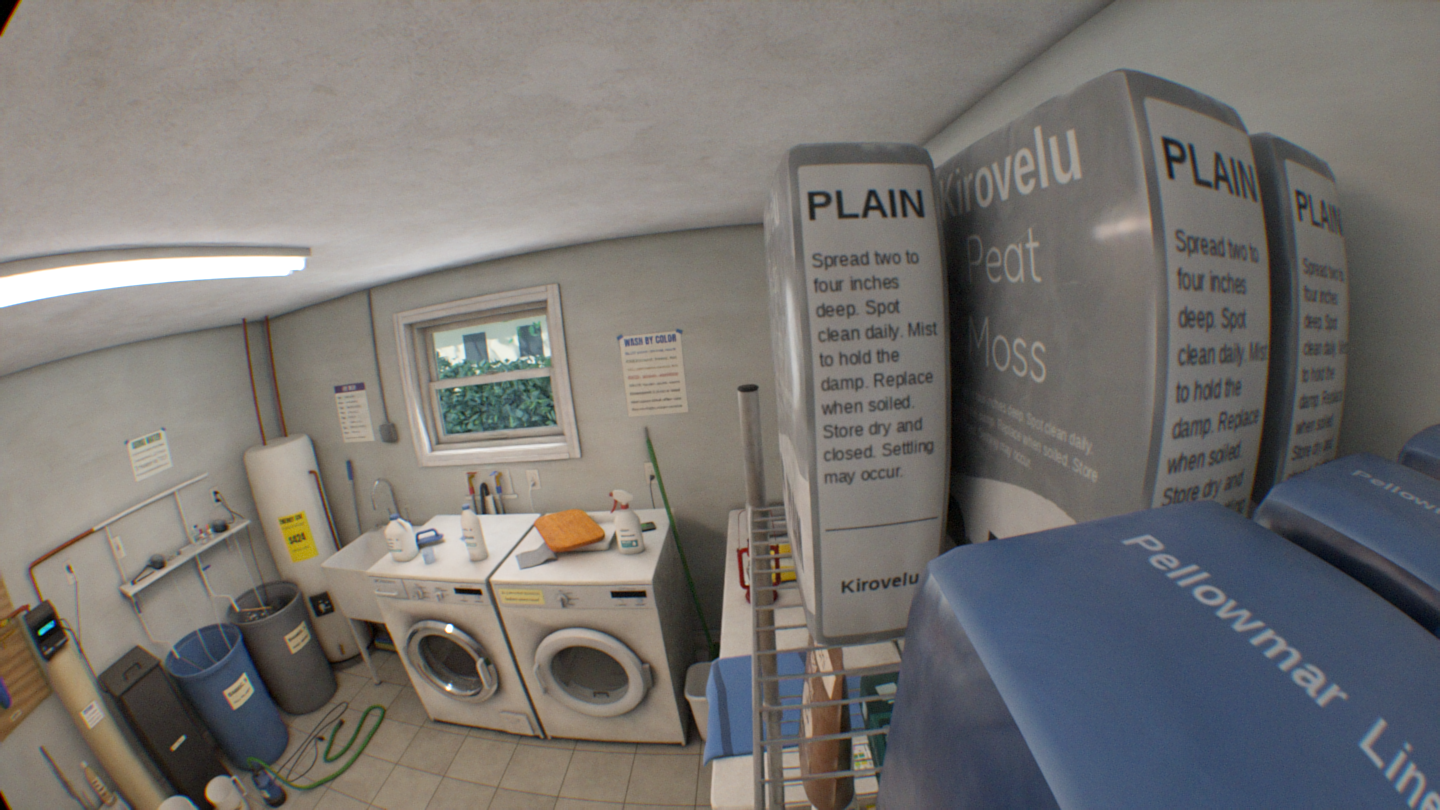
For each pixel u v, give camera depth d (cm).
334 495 269.5
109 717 63.8
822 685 50.5
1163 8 27.5
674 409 252.4
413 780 168.7
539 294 239.7
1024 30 47.2
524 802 167.9
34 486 59.0
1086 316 19.2
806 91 75.4
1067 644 6.3
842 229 29.2
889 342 30.5
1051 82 53.3
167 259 62.5
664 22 49.3
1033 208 22.0
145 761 81.1
